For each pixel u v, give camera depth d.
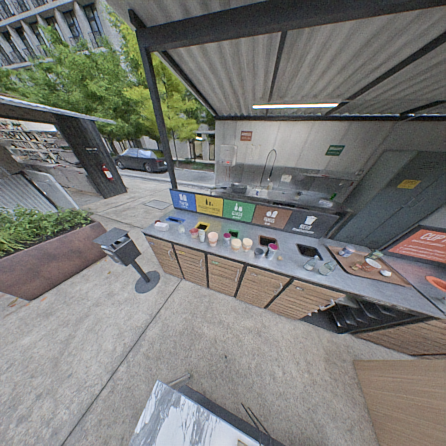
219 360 1.038
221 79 1.337
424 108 1.427
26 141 4.050
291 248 1.071
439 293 0.809
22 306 1.290
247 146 2.437
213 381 0.943
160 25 0.727
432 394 0.653
